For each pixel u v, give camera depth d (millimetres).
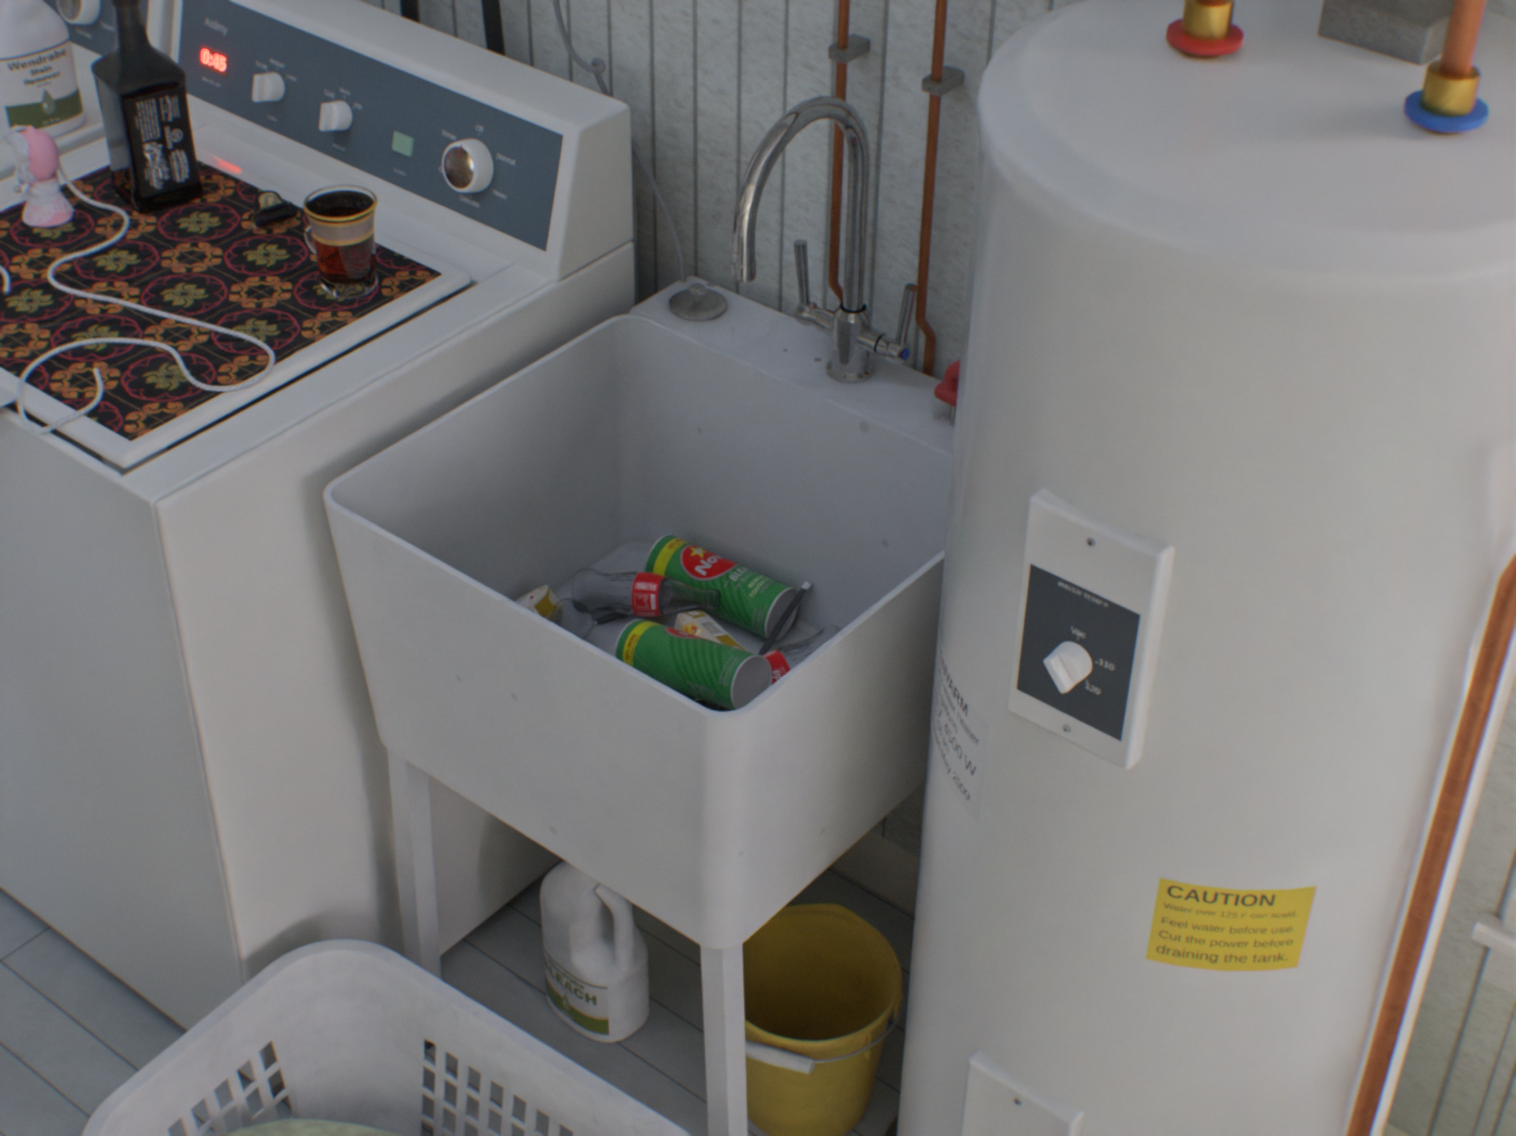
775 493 2529
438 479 2403
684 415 2573
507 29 2676
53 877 2816
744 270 2203
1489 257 1495
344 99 2634
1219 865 1831
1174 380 1578
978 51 2234
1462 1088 2481
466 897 2861
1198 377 1568
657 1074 2758
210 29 2750
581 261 2518
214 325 2392
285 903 2566
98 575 2315
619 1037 2791
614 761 2148
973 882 2018
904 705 2281
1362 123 1622
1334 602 1659
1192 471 1614
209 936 2579
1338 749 1753
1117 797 1823
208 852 2468
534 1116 2469
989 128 1656
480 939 2936
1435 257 1491
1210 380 1565
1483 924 2320
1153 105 1646
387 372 2355
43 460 2270
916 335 2477
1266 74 1686
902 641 2203
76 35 2914
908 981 2884
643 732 2084
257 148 2758
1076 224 1568
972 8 2214
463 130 2526
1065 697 1783
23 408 2280
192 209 2599
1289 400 1554
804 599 2574
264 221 2548
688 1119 2704
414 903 2624
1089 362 1619
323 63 2641
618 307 2608
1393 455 1579
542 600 2554
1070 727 1797
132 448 2207
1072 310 1610
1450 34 1578
